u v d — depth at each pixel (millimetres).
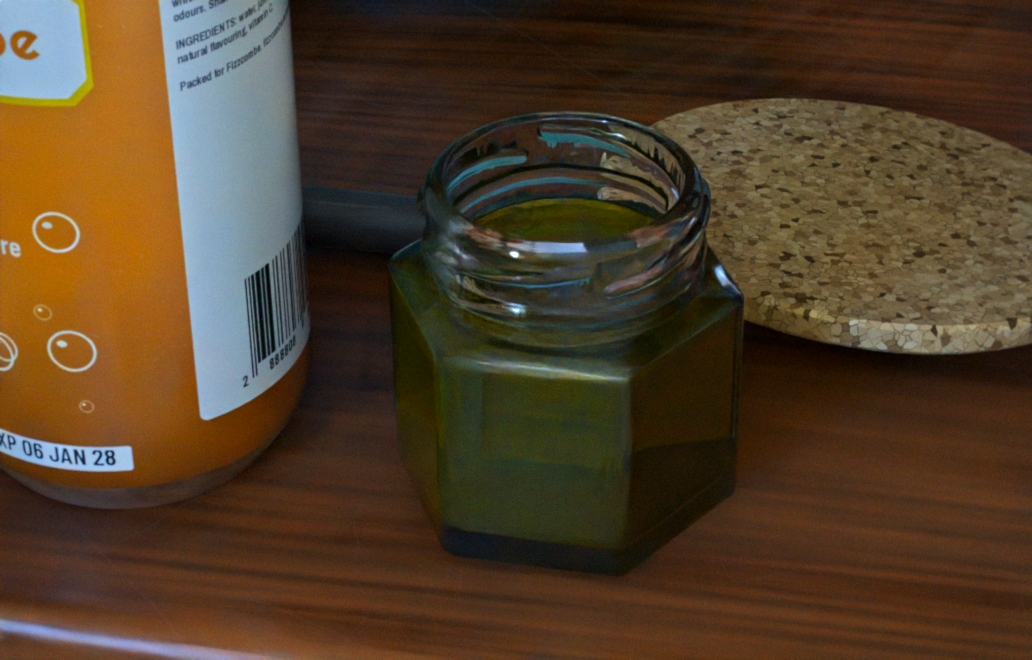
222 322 453
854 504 474
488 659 442
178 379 454
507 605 453
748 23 620
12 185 430
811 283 497
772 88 595
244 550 466
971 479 479
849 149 551
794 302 490
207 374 456
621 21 621
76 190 429
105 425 456
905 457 485
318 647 446
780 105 567
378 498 477
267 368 466
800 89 594
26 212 433
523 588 457
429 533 469
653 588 456
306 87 598
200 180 436
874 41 612
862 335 487
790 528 469
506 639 446
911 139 559
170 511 475
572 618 450
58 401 454
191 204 437
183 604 454
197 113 429
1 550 467
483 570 461
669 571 460
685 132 550
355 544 467
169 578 460
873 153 551
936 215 528
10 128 424
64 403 454
